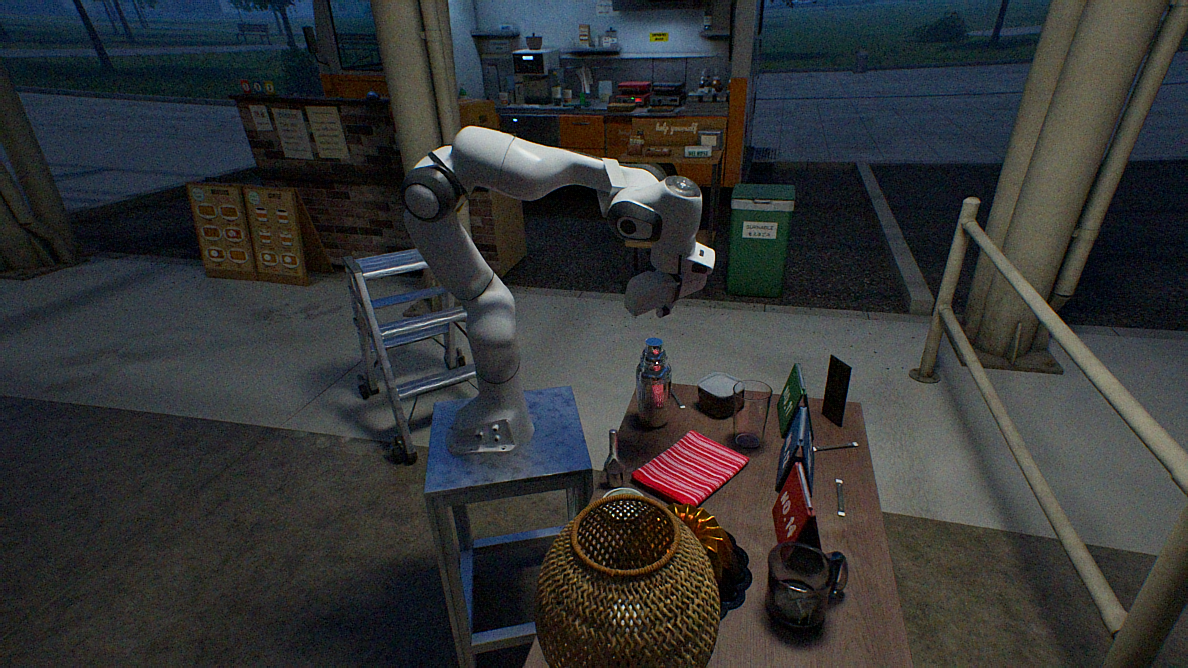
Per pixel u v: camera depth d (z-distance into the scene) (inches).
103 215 229.83
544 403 68.16
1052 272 117.71
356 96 230.82
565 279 172.40
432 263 52.35
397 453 100.60
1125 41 99.82
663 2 200.39
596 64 228.32
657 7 201.41
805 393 57.31
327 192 170.85
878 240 193.52
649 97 217.24
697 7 209.02
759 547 47.91
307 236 173.09
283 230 167.25
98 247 201.14
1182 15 99.96
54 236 181.42
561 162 48.04
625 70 226.91
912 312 146.70
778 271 153.77
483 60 237.35
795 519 45.69
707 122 154.19
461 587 63.36
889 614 42.65
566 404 67.87
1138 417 55.53
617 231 47.46
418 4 125.81
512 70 236.45
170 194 252.06
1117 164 109.91
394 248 174.24
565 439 62.25
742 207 148.29
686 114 204.45
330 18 219.99
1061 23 114.92
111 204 232.03
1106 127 105.67
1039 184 112.05
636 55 223.15
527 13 226.12
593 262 183.46
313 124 162.23
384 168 163.31
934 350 118.19
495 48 234.30
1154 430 53.75
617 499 32.90
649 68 224.70
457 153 46.35
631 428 61.95
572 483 58.69
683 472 55.17
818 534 44.34
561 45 228.26
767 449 58.51
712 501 52.46
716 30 208.82
